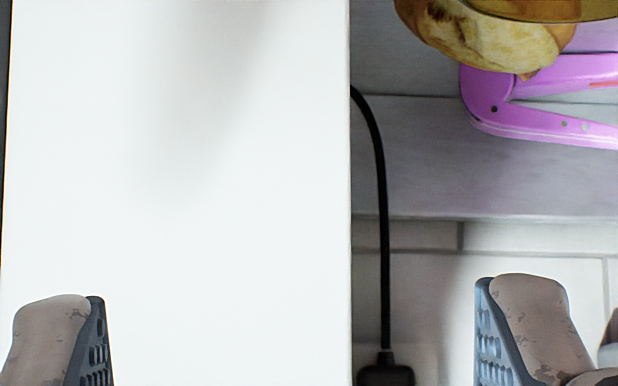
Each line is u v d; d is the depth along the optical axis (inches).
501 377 7.16
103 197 10.21
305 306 10.27
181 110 10.43
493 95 30.81
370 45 30.34
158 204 10.26
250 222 10.34
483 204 34.13
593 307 34.81
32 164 10.18
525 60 23.89
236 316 10.18
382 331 31.89
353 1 27.45
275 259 10.31
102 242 10.14
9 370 7.14
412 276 34.26
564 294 7.70
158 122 10.39
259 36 10.64
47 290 10.01
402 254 34.33
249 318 10.19
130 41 10.48
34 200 10.13
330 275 10.35
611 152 34.93
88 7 10.48
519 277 7.81
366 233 34.30
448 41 23.35
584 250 35.08
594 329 34.70
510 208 34.22
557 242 35.01
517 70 24.95
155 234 10.21
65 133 10.26
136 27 10.51
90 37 10.44
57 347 7.26
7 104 10.23
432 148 34.22
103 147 10.28
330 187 10.49
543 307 7.52
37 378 6.96
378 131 32.54
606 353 33.77
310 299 10.29
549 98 34.76
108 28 10.47
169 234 10.23
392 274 34.19
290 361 10.17
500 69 24.87
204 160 10.38
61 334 7.39
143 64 10.46
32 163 10.18
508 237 34.84
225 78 10.53
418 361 32.47
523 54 23.51
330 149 10.55
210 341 10.11
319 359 10.21
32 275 10.01
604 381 6.68
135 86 10.42
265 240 10.33
